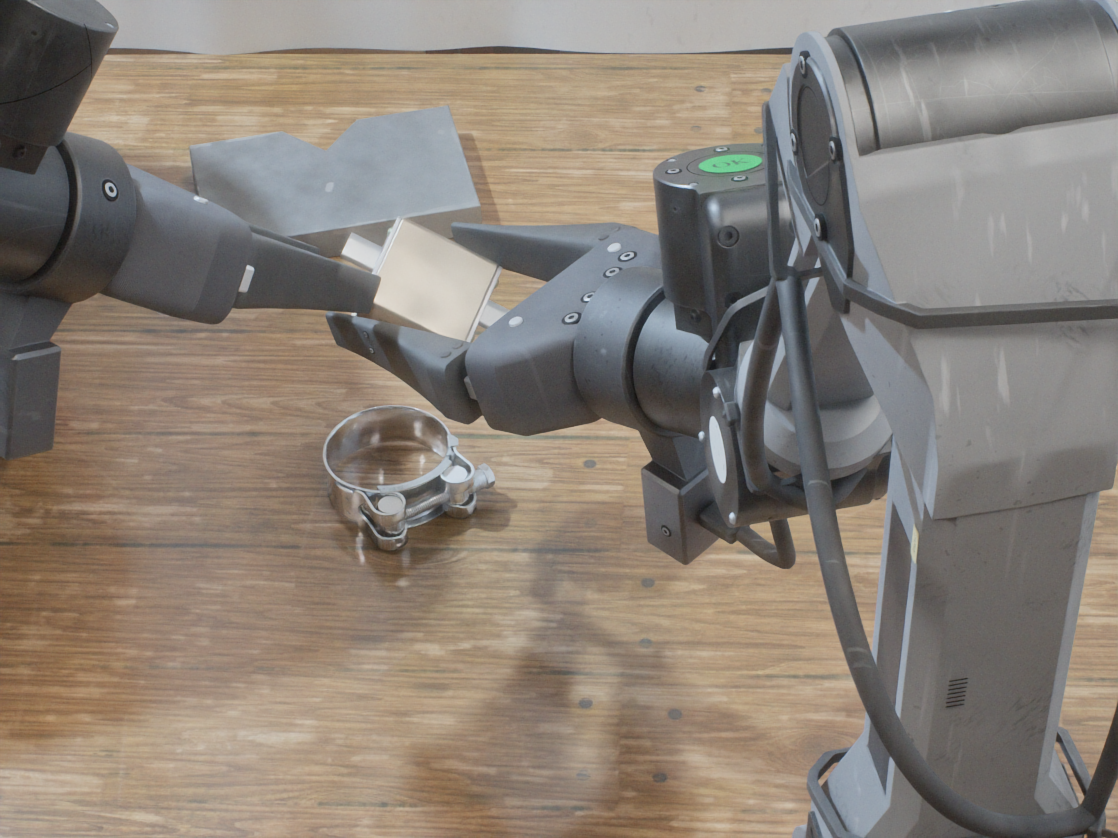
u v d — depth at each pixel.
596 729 1.189
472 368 1.109
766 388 0.829
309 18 1.559
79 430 1.340
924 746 0.807
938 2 1.532
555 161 1.486
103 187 1.026
